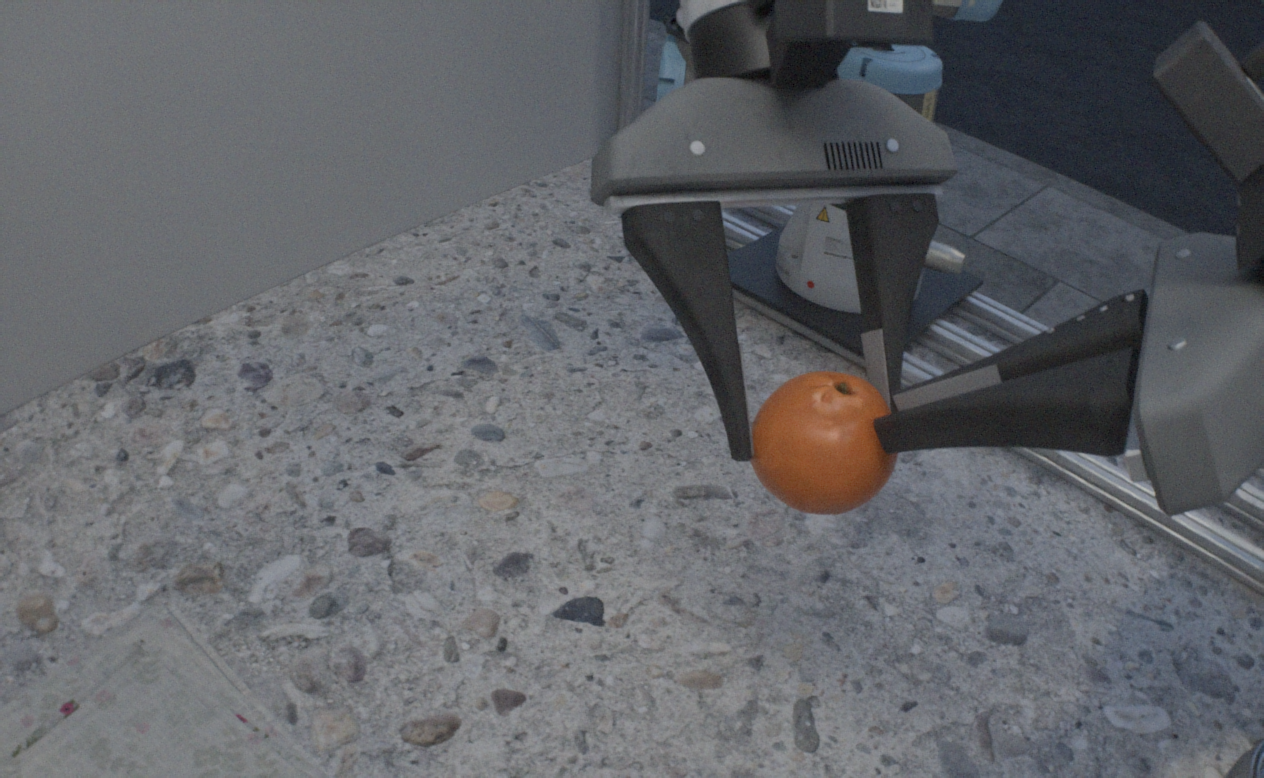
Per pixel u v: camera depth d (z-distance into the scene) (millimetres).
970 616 585
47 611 534
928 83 709
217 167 737
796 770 496
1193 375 239
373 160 854
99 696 483
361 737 495
